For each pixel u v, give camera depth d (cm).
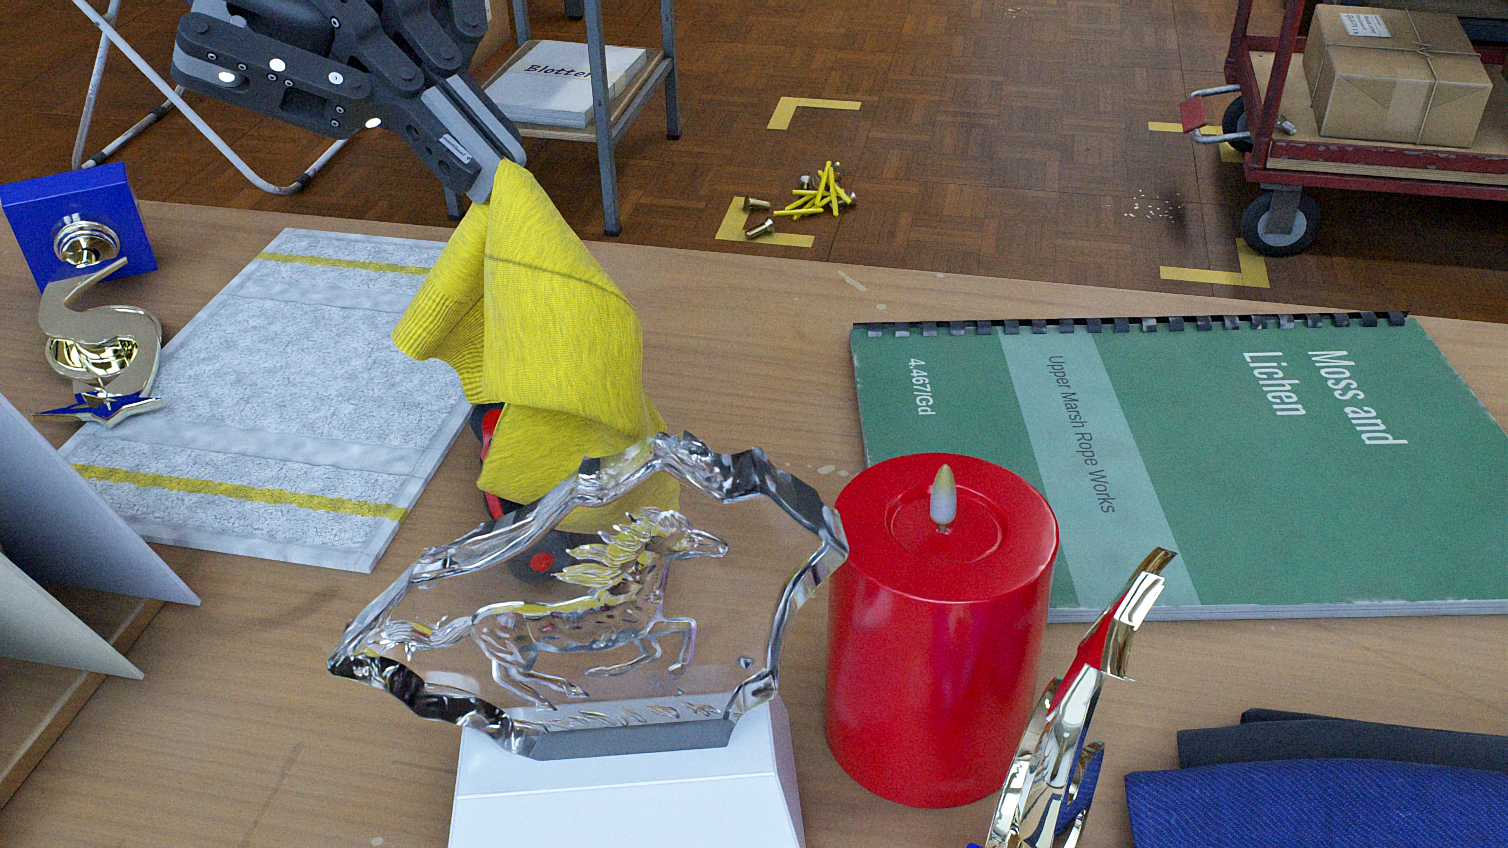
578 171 245.9
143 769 46.8
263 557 55.6
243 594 54.0
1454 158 196.3
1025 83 275.1
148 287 74.1
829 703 45.7
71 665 48.9
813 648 50.9
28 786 46.3
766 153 250.5
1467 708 47.9
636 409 44.8
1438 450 58.7
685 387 65.2
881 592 39.6
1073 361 65.0
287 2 41.9
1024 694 43.1
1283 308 69.9
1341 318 66.9
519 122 220.6
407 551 55.9
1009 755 44.6
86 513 46.1
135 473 59.9
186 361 67.2
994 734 43.1
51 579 52.6
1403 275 209.7
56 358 67.0
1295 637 50.8
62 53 300.4
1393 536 54.2
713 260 75.3
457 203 229.0
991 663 40.7
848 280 73.2
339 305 71.3
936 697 41.3
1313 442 59.4
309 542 55.8
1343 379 63.2
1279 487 56.9
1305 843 40.2
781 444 61.3
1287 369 64.0
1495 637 50.6
